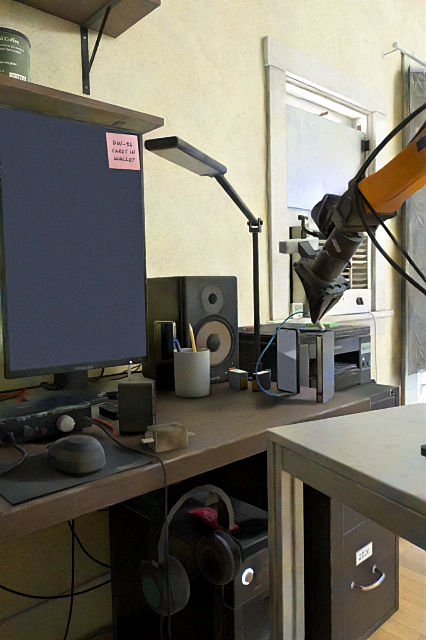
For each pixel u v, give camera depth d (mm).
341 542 1070
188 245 1625
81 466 621
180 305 1173
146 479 661
